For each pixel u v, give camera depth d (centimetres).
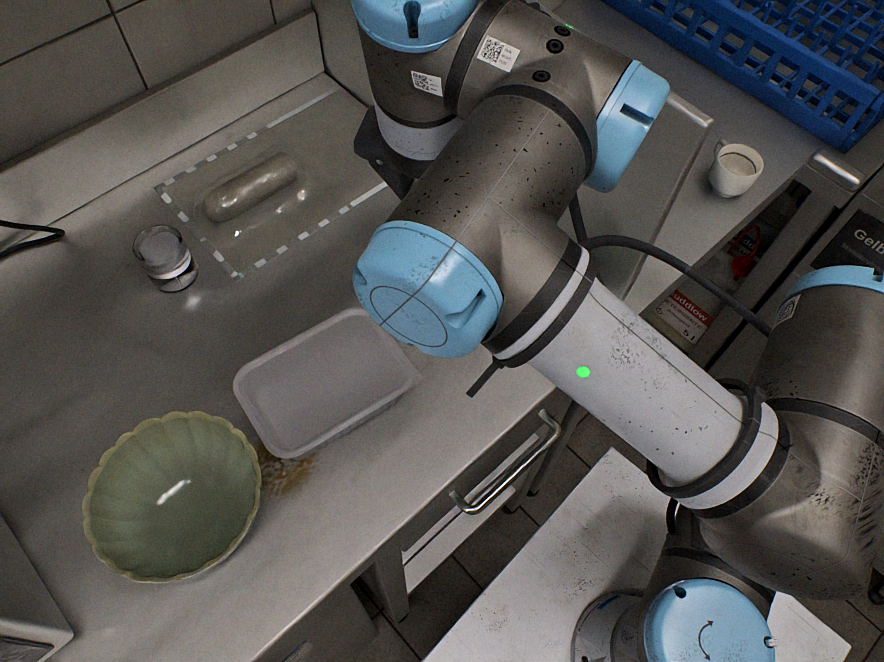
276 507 69.1
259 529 68.0
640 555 70.1
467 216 26.1
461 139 28.9
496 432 73.9
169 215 87.2
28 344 77.4
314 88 99.6
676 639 47.2
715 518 30.8
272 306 80.9
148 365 76.6
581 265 27.8
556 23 32.0
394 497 70.0
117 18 76.5
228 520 64.6
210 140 93.8
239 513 64.3
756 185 92.9
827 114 98.0
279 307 80.9
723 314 129.2
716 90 102.1
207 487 66.7
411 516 69.1
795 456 29.8
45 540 66.8
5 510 68.1
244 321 79.8
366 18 31.2
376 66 34.6
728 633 47.5
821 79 101.7
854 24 108.5
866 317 34.4
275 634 63.3
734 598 48.7
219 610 64.1
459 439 73.3
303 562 66.5
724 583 49.5
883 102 87.9
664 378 28.9
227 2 84.7
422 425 74.0
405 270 25.0
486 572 153.0
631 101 30.5
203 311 80.3
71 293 80.9
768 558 30.4
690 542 52.9
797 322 36.2
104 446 71.7
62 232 82.2
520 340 27.8
